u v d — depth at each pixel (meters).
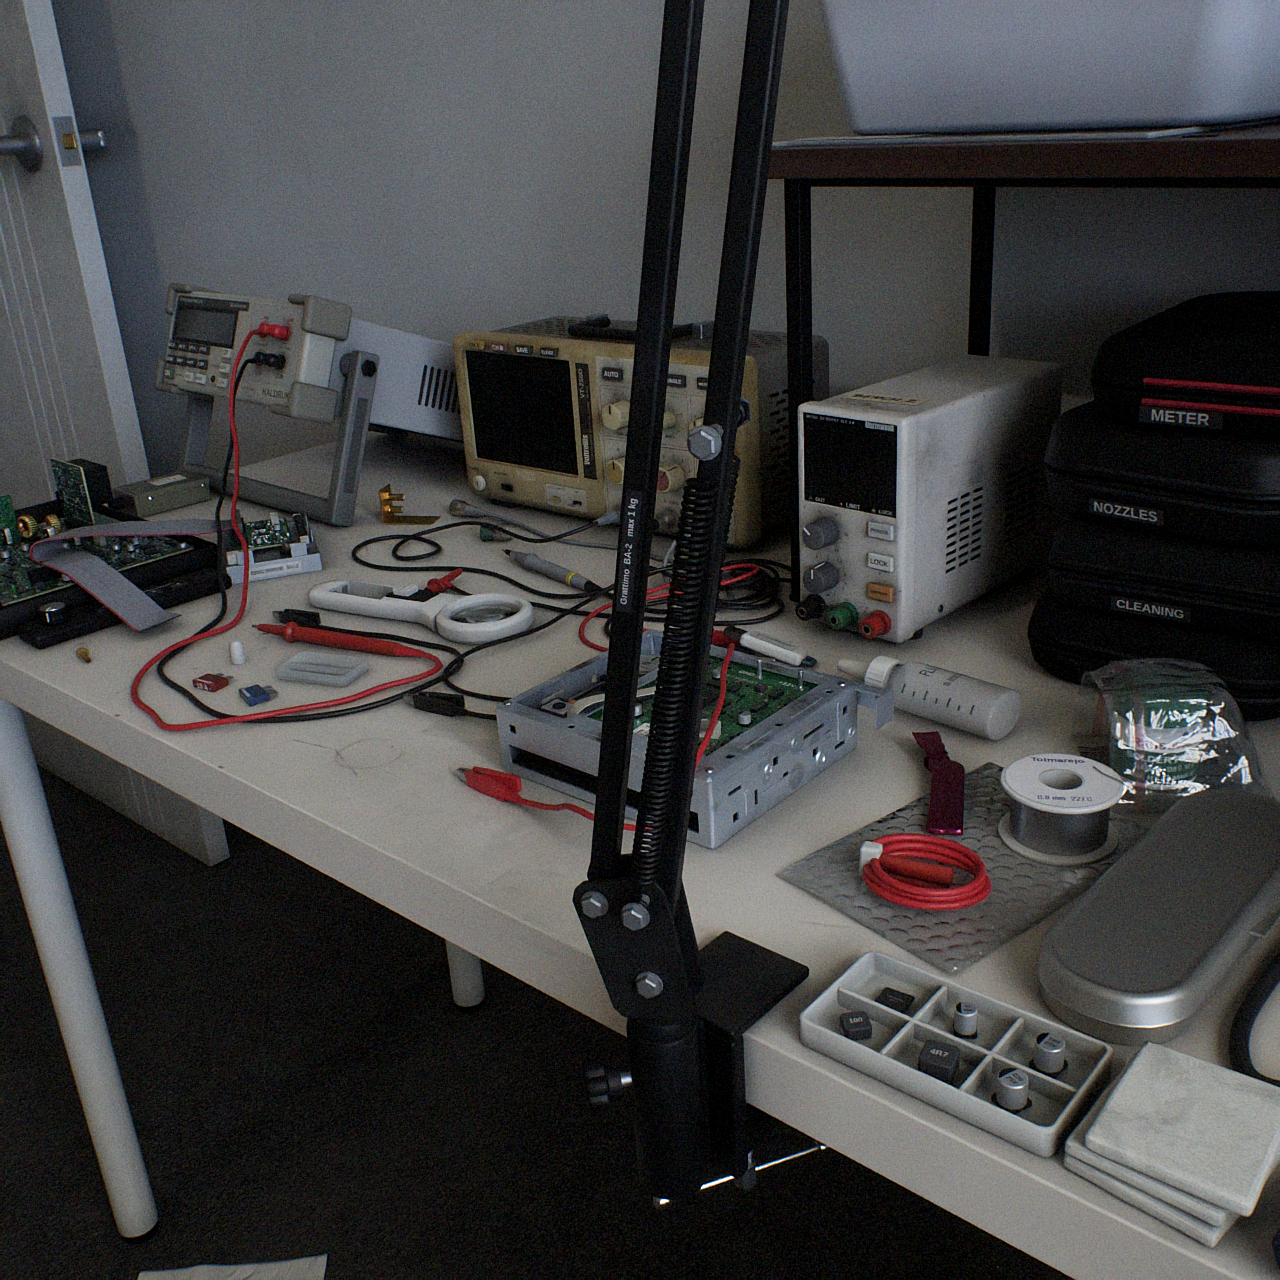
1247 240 0.866
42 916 1.187
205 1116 1.511
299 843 0.677
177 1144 1.472
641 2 1.121
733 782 0.604
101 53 1.702
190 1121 1.505
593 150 1.210
